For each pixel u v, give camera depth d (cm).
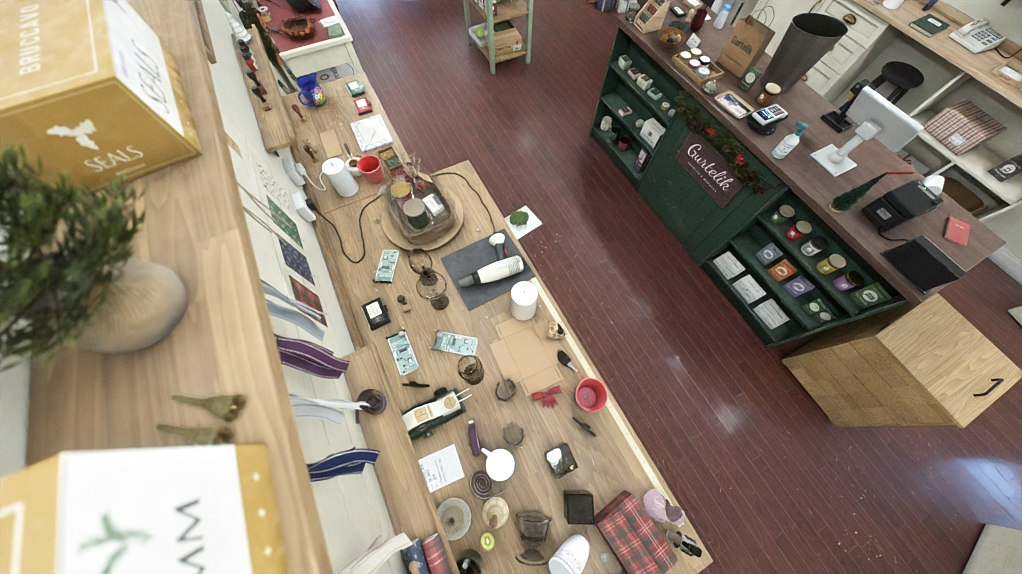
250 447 25.9
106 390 29.2
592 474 108.3
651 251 246.8
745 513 181.2
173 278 31.3
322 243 133.0
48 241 22.5
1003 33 205.8
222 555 20.2
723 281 227.4
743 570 171.0
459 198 151.9
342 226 144.6
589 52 340.7
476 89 314.3
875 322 176.6
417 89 312.7
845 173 160.5
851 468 191.1
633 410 201.6
